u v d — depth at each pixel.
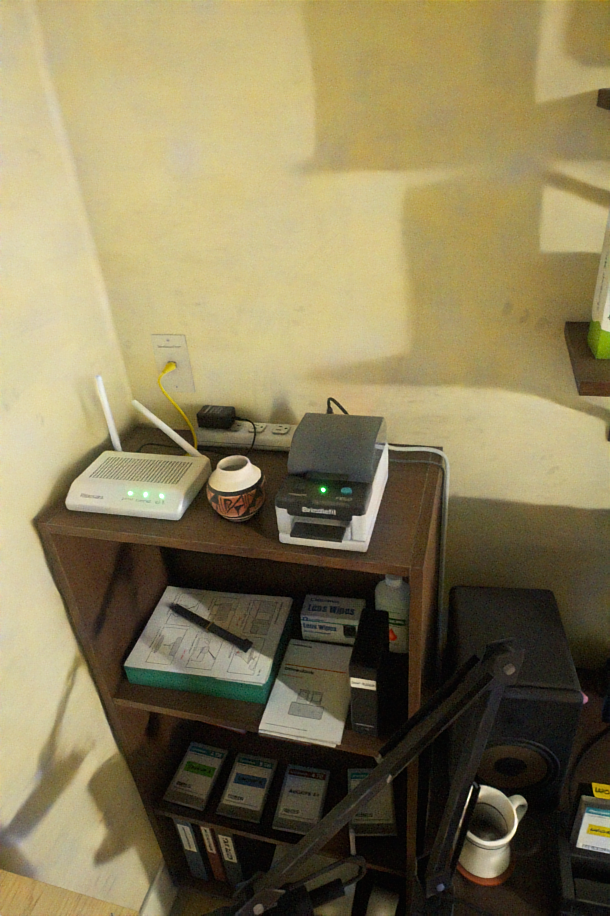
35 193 0.931
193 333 1.097
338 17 0.797
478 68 0.785
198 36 0.852
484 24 0.760
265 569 1.302
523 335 0.943
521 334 0.943
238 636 1.205
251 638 1.198
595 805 0.792
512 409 1.009
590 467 1.025
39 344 0.963
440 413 1.048
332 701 1.114
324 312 1.010
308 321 1.026
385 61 0.808
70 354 1.037
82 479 0.988
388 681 1.138
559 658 0.886
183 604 1.292
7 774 0.962
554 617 0.953
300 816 1.296
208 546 0.881
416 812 1.085
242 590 1.355
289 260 0.981
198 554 1.333
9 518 0.927
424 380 1.025
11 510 0.930
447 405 1.037
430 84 0.808
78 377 1.062
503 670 0.641
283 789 1.350
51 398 0.999
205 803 1.337
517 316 0.931
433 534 0.959
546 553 1.136
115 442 1.060
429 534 0.862
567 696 0.833
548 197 0.838
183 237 1.009
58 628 1.058
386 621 1.054
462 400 1.025
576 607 1.181
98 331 1.108
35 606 0.998
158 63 0.883
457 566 1.208
